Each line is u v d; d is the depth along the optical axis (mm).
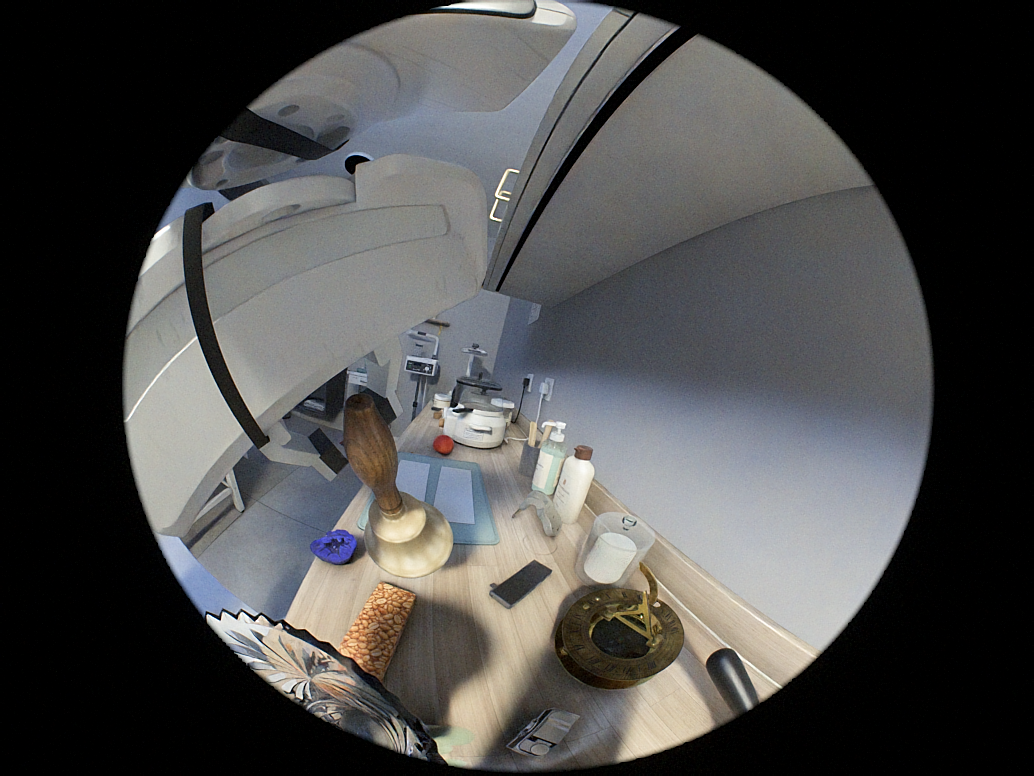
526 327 1410
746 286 200
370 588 134
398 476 386
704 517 209
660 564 223
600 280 605
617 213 303
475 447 675
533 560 249
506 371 1750
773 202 110
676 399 315
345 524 211
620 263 478
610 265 502
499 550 268
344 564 148
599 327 586
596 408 533
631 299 466
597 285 629
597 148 172
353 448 74
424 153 973
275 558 387
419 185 52
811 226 73
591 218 339
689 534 219
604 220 335
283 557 429
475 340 2475
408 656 71
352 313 60
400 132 693
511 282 775
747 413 195
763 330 180
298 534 629
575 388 655
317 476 1195
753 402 189
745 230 181
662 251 371
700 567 173
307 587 88
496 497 420
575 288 713
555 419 742
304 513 797
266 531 481
